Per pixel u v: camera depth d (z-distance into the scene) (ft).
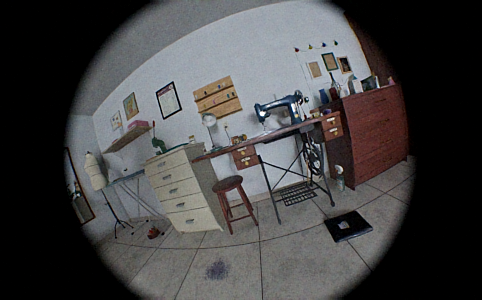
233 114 3.918
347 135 2.506
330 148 3.461
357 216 1.888
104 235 3.721
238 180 3.132
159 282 1.779
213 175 4.118
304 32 3.073
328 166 3.899
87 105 3.770
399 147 2.226
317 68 3.282
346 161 2.807
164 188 3.147
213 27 3.346
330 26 2.856
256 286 1.488
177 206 3.098
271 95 3.678
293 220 2.780
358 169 2.520
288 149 3.947
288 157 3.997
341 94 2.352
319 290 1.069
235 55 3.521
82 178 3.623
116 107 4.335
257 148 4.049
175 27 2.939
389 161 2.373
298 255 1.813
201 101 3.897
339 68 3.193
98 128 4.707
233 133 4.036
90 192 3.849
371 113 2.217
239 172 4.269
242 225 3.303
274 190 4.233
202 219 3.203
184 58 3.678
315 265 1.482
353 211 2.066
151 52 3.511
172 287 1.661
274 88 3.624
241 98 3.793
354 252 1.327
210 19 3.134
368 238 1.385
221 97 3.811
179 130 4.208
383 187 2.157
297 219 2.755
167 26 2.758
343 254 1.409
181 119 4.124
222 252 2.485
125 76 3.894
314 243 1.909
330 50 3.095
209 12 2.821
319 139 2.544
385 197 1.878
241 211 4.058
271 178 4.194
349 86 2.420
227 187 2.895
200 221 3.228
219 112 3.911
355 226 1.715
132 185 5.023
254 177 4.249
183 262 2.360
